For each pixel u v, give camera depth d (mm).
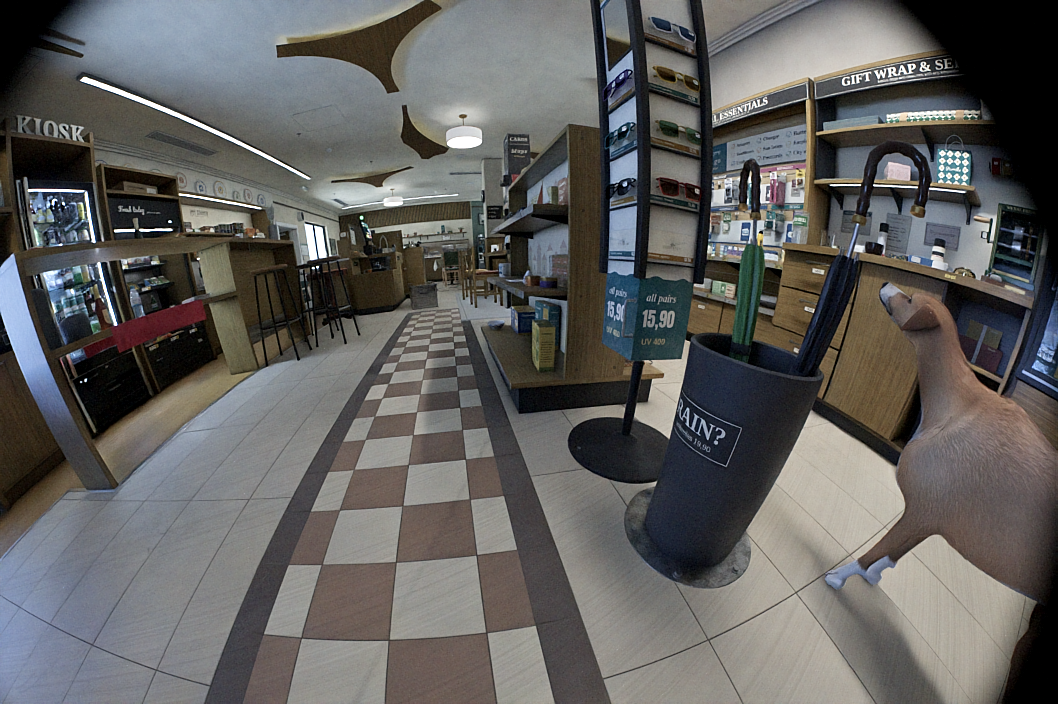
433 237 9808
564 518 809
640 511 796
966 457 172
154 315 1163
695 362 509
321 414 1441
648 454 984
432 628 555
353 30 1297
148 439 1307
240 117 2021
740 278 511
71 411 681
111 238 1337
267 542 738
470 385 1648
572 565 675
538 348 1295
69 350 659
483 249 9952
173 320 1317
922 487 265
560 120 3389
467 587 642
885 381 767
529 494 902
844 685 270
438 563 702
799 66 731
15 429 708
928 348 261
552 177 1295
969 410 174
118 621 421
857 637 333
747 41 935
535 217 1057
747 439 439
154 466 1061
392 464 1061
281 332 3937
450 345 2387
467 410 1394
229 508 850
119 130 1141
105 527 688
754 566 580
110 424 1572
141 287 2101
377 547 744
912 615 291
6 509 587
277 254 2849
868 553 382
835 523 615
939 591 285
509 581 651
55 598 383
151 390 2014
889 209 683
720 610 509
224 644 463
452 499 898
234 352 2181
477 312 3686
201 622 495
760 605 490
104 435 1400
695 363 509
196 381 2260
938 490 227
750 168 406
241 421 1431
